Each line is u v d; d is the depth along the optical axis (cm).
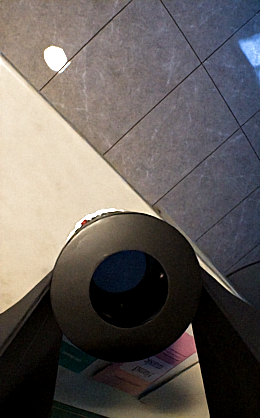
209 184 103.1
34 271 16.9
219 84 87.3
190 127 91.7
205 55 82.4
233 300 6.4
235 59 84.8
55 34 71.7
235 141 97.6
